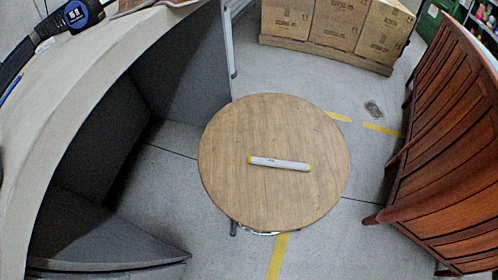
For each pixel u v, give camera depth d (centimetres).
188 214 75.6
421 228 40.9
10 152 7.1
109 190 79.7
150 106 97.6
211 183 33.0
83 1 15.5
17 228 5.2
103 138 69.5
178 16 22.1
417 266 52.6
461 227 26.1
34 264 7.3
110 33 15.8
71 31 18.5
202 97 77.3
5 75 14.6
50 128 9.4
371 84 121.7
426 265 51.3
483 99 21.8
